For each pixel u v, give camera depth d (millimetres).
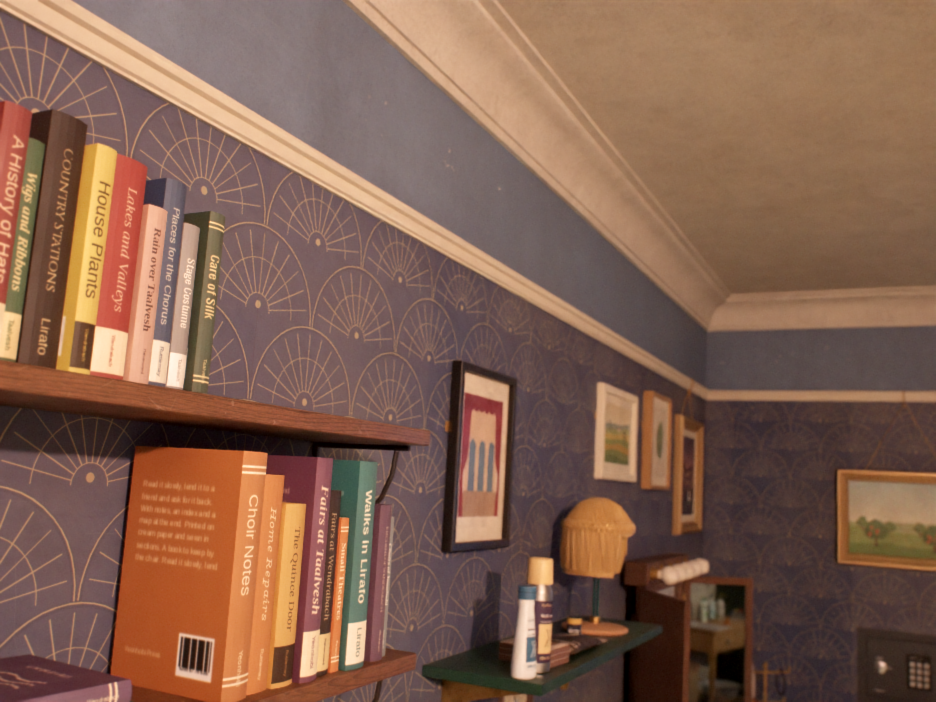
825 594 3899
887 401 3911
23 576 938
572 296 2545
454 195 1875
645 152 2485
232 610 956
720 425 4222
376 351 1583
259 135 1277
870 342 3983
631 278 3113
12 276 732
